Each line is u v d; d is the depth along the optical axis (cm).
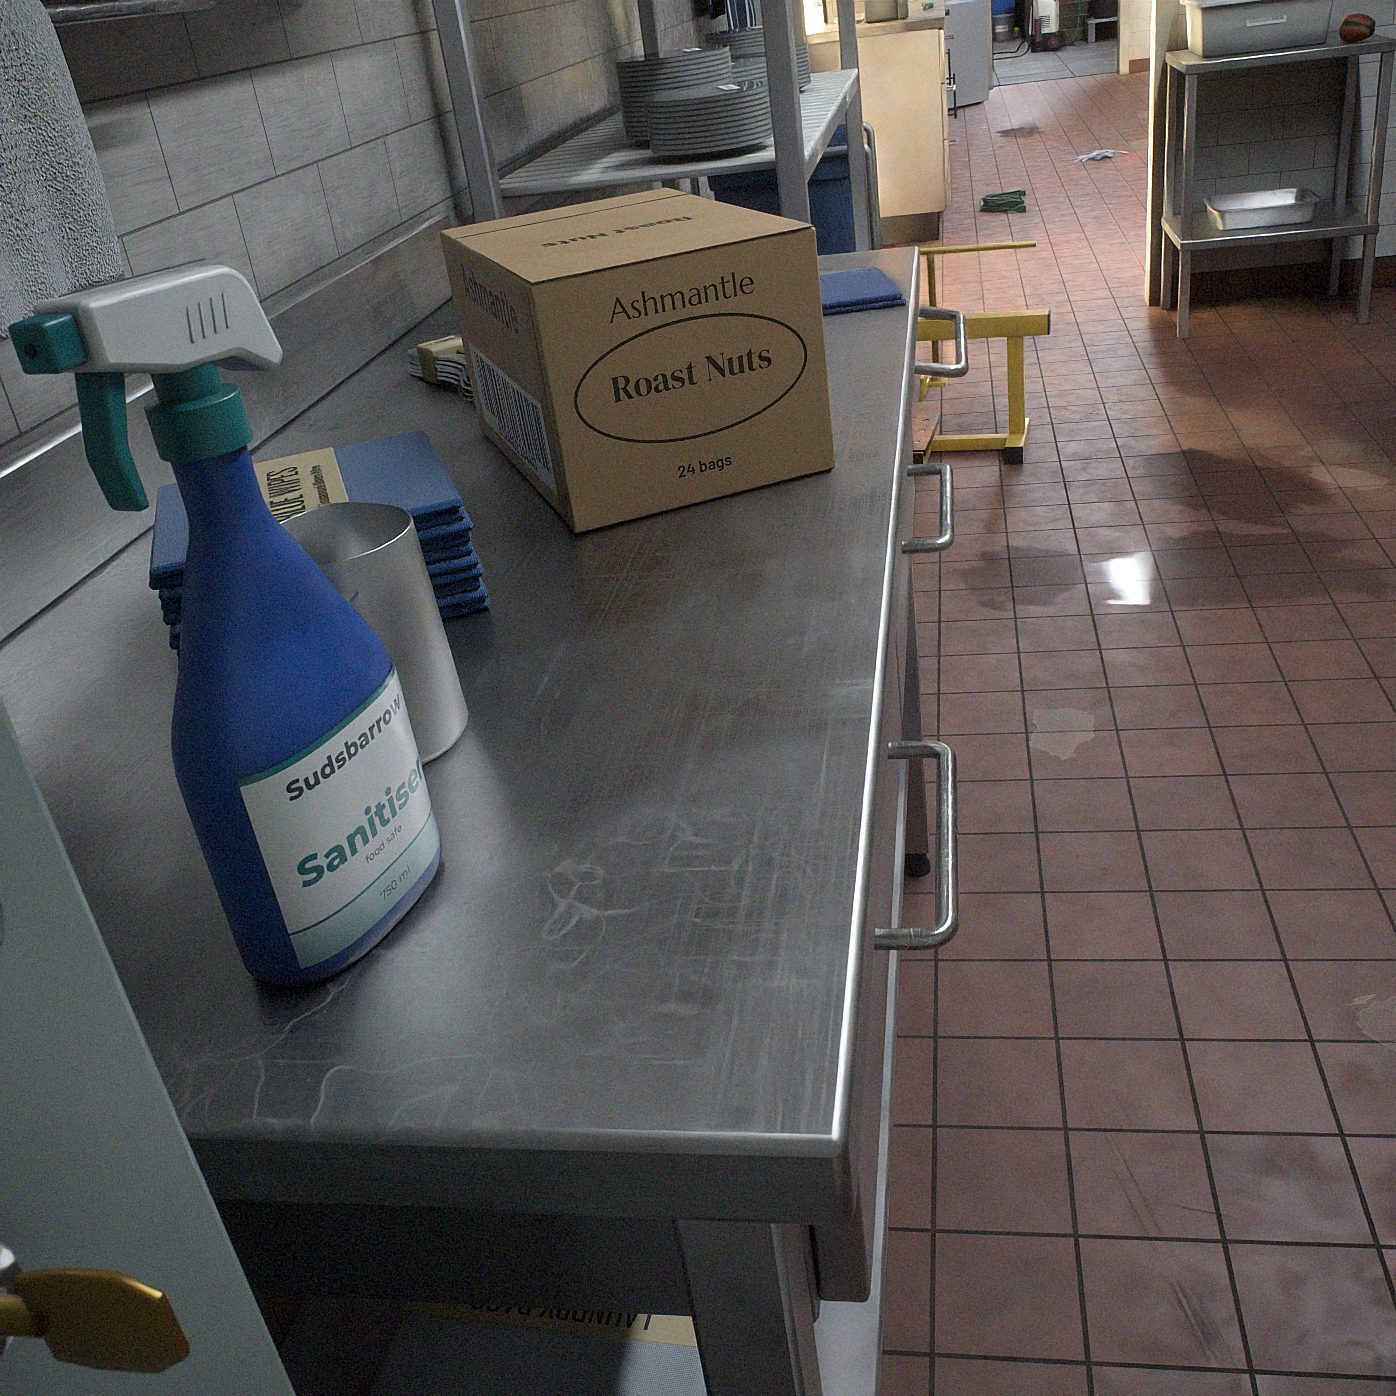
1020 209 644.4
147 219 114.2
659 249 90.6
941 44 576.1
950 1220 149.2
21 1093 26.7
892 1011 146.7
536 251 96.4
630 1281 58.5
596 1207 46.9
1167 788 215.9
